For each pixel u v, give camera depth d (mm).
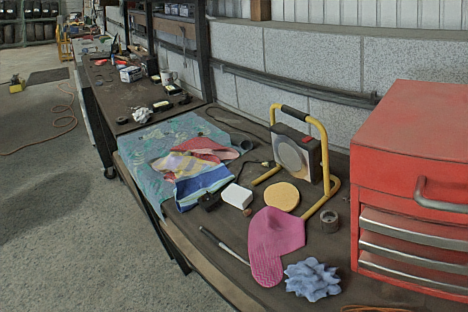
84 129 1432
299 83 836
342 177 602
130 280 465
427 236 214
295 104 872
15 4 3103
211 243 314
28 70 2164
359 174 284
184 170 499
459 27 793
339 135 789
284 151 545
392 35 722
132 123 707
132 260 558
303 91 829
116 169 1009
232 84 1045
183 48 1203
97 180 952
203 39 1071
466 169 223
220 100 1111
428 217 239
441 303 208
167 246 637
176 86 1128
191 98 1044
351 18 976
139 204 736
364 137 293
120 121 667
